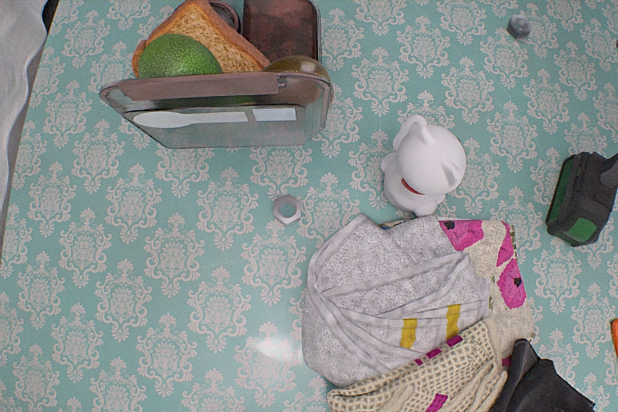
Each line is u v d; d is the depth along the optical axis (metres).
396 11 0.600
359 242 0.482
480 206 0.553
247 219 0.548
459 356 0.429
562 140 0.570
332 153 0.563
